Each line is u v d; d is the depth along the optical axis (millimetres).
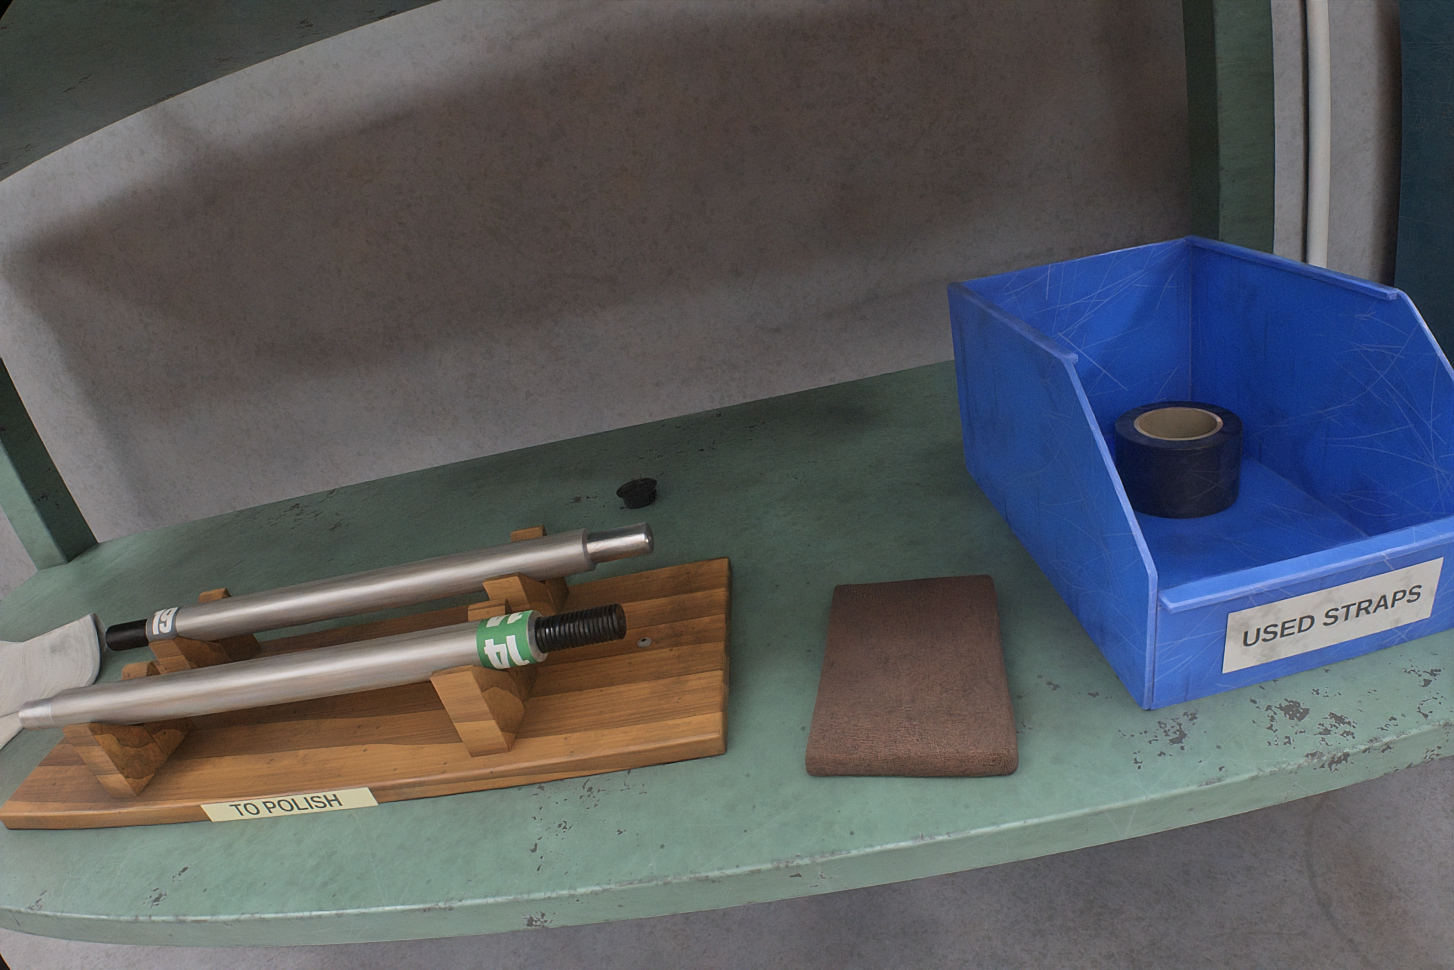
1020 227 693
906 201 682
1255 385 394
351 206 675
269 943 275
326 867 287
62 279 692
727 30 620
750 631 375
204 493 800
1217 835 646
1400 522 304
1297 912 562
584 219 686
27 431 686
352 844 296
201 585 578
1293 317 350
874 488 485
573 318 725
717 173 670
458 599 468
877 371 751
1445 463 272
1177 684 269
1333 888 570
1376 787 640
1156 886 619
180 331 721
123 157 645
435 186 670
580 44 623
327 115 640
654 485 534
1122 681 290
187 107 630
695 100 644
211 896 281
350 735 344
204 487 797
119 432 767
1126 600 272
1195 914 587
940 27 620
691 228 691
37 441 697
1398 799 621
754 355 743
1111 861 652
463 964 689
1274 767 239
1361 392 314
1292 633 262
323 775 321
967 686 292
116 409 755
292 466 788
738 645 366
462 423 770
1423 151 591
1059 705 289
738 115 650
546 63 628
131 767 329
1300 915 559
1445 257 598
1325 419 342
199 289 703
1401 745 236
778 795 279
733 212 685
